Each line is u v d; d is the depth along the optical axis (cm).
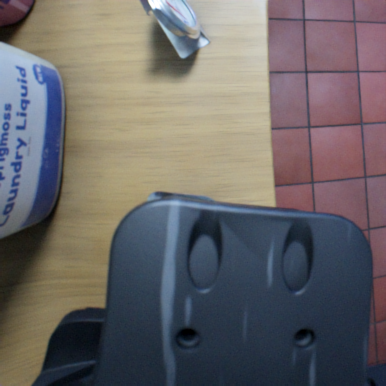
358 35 130.7
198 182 25.8
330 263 5.7
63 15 23.6
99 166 23.3
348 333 5.4
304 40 123.7
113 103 24.4
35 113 18.0
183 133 26.0
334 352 5.2
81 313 8.3
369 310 5.8
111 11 25.1
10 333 19.2
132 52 25.4
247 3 29.2
